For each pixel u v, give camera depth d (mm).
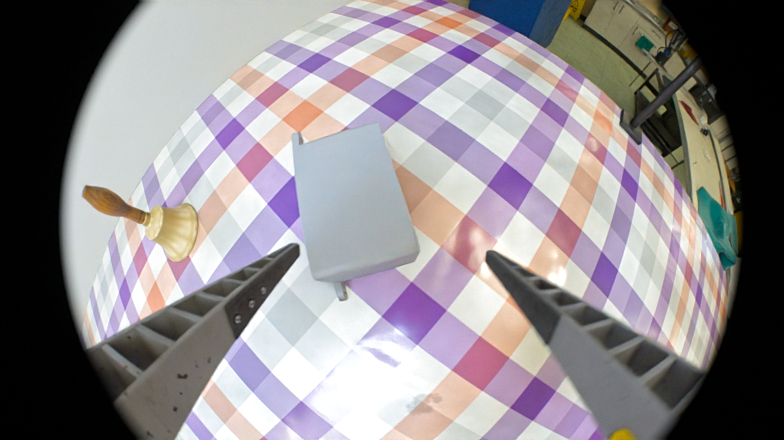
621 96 1582
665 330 188
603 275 218
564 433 162
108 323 174
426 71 298
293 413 176
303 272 220
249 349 195
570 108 291
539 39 1274
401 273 221
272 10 271
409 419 179
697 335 172
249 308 63
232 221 234
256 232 231
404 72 297
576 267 222
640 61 1655
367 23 344
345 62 305
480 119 274
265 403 177
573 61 1667
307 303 212
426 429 176
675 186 263
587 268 221
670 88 163
